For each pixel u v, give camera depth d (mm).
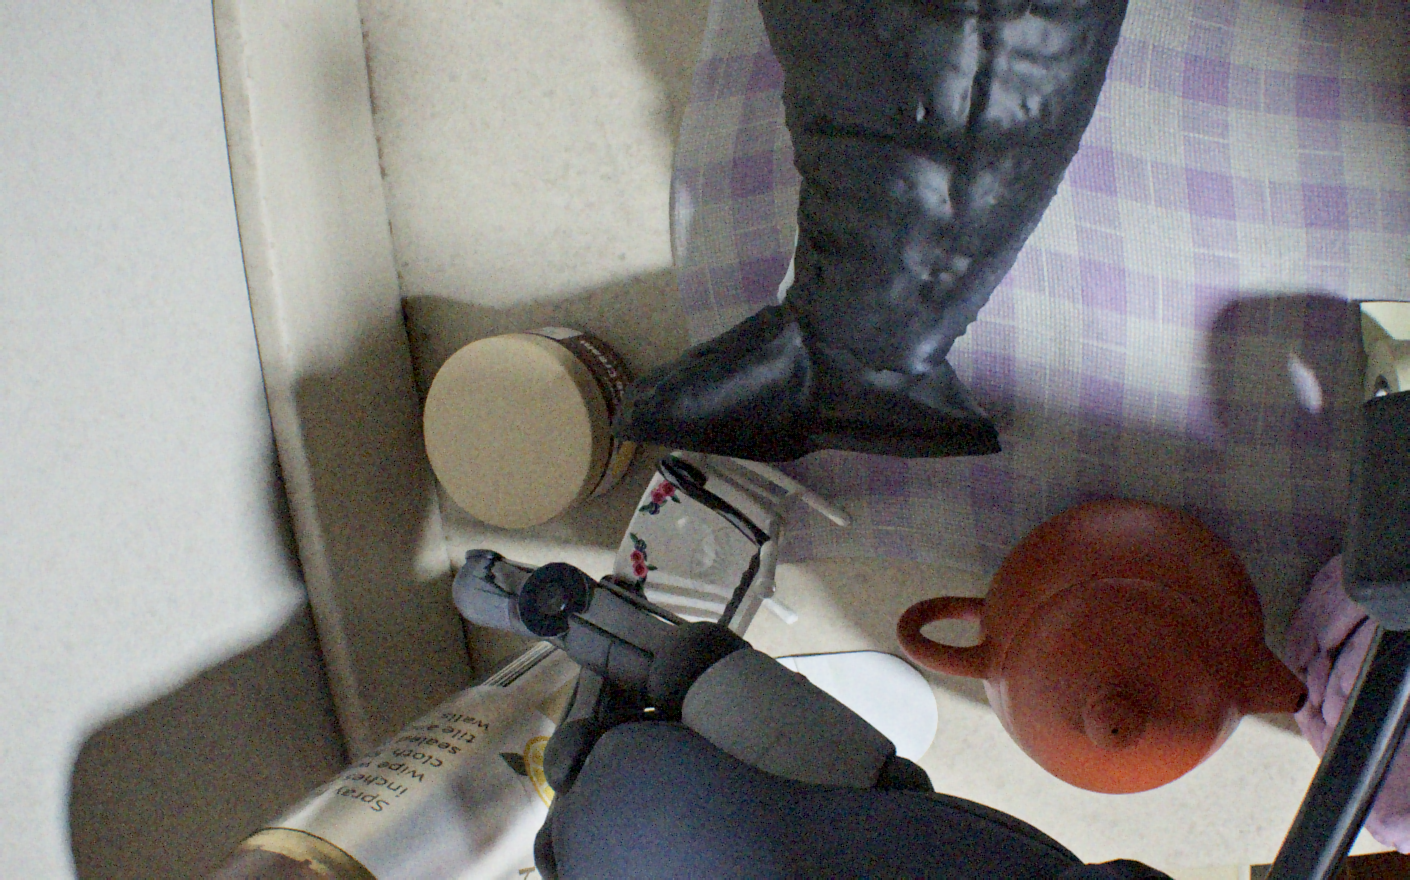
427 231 436
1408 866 1033
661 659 230
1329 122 323
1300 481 351
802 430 363
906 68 291
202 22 360
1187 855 389
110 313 322
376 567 416
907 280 325
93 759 301
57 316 302
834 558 410
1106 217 355
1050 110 296
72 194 307
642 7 390
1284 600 359
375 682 408
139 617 325
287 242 381
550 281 423
